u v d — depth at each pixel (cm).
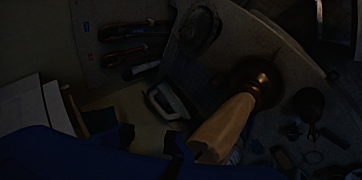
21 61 24.8
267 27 30.0
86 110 60.9
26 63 26.5
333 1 46.6
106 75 57.4
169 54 63.2
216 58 46.6
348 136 20.9
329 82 43.8
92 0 28.9
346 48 24.3
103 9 33.6
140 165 6.3
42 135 6.7
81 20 31.1
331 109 23.9
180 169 6.3
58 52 33.5
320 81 24.5
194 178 5.7
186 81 62.8
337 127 23.3
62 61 36.9
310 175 32.7
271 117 39.4
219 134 17.7
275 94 34.3
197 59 53.0
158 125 71.2
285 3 72.4
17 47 21.7
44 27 24.8
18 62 24.2
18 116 22.3
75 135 26.3
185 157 8.2
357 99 54.2
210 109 59.2
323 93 24.7
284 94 33.6
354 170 19.3
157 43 68.1
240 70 40.1
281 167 41.8
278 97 32.8
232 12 35.0
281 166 38.3
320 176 29.6
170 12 55.9
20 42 21.7
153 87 68.7
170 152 10.7
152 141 64.5
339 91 37.6
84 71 46.2
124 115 67.6
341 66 58.8
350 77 55.4
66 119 27.5
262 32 31.6
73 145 6.6
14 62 23.1
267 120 40.9
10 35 18.4
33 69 29.6
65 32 30.9
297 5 66.8
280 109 36.1
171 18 59.6
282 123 37.0
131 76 68.1
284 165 37.3
